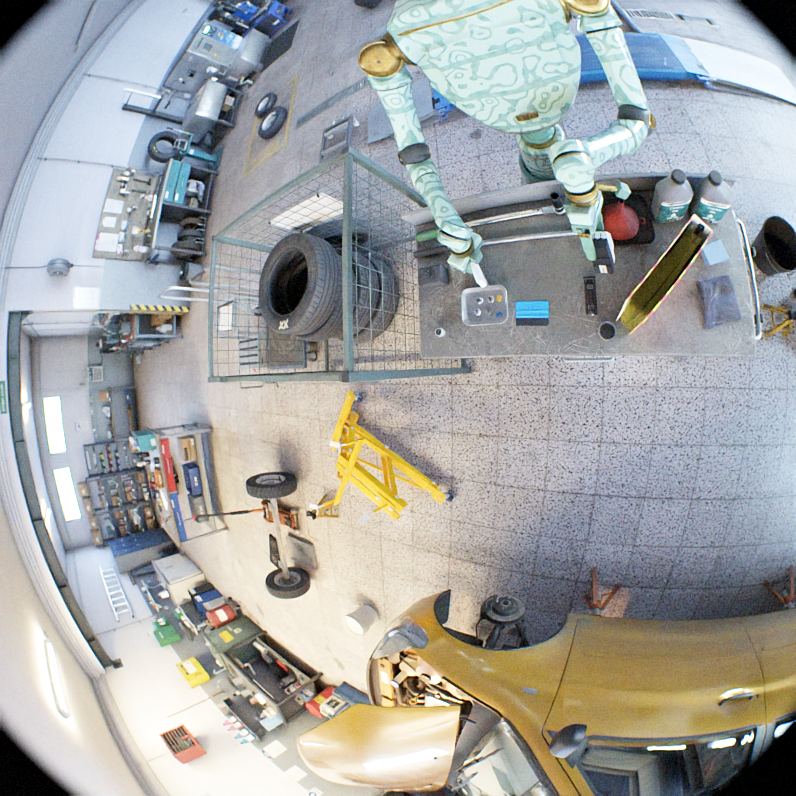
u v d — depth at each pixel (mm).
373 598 2526
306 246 1595
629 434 1401
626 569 1377
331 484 2678
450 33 370
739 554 926
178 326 4716
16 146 1003
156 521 7701
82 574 4493
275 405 3056
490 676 903
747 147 655
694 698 389
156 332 4787
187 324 4433
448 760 776
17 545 1789
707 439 1129
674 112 909
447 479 2048
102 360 6701
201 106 3082
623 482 1420
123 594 4379
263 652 3591
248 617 4309
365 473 1839
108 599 4100
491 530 1885
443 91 565
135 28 1737
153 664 2970
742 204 819
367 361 2356
